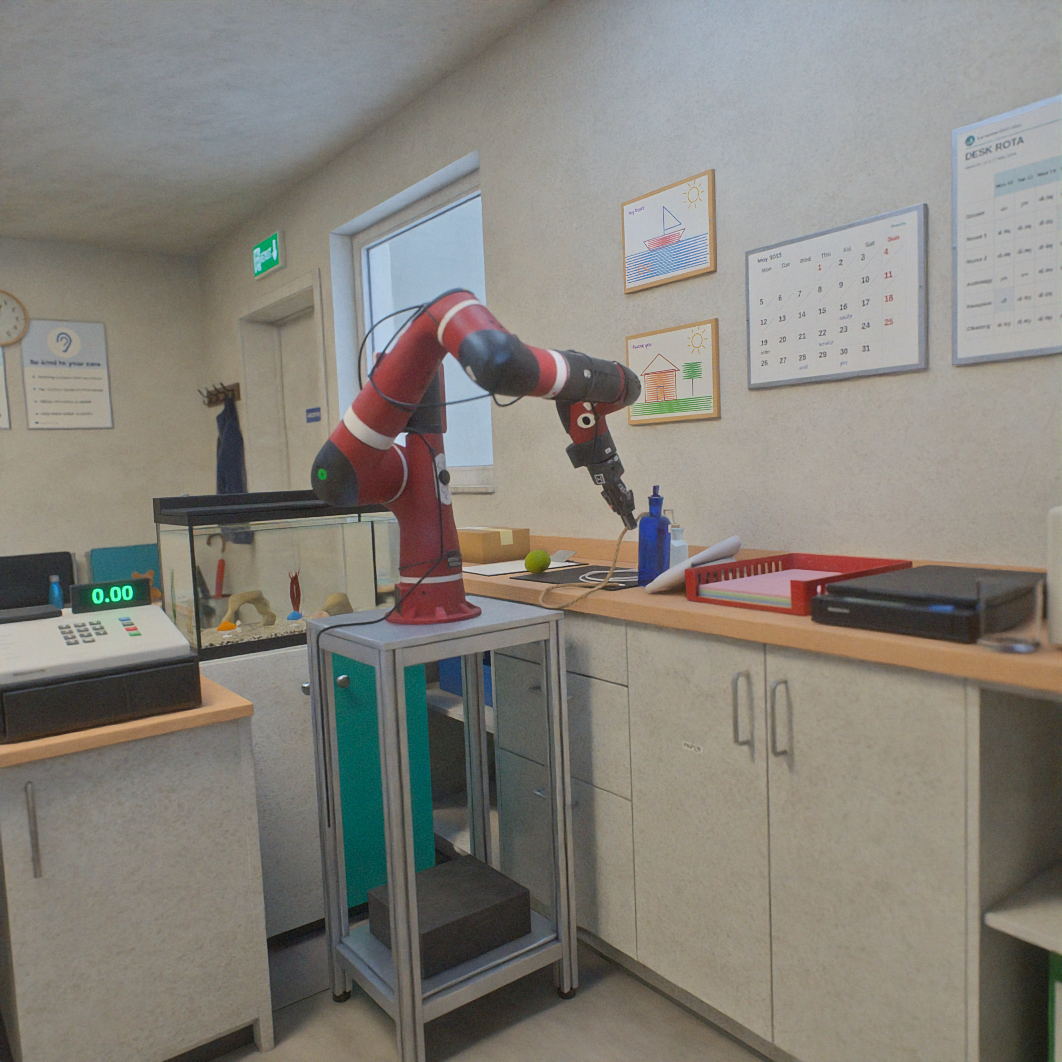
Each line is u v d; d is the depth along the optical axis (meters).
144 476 5.249
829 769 1.477
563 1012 1.912
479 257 4.377
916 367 1.775
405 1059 1.714
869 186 1.837
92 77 2.939
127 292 5.149
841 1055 1.507
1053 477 1.600
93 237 4.859
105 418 5.096
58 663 1.600
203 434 5.444
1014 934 1.264
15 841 1.532
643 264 2.357
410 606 1.846
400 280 4.120
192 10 2.545
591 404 1.812
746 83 2.061
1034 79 1.569
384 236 3.738
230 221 4.666
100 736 1.586
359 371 1.737
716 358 2.188
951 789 1.309
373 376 1.641
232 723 1.751
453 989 1.779
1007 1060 1.368
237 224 4.727
